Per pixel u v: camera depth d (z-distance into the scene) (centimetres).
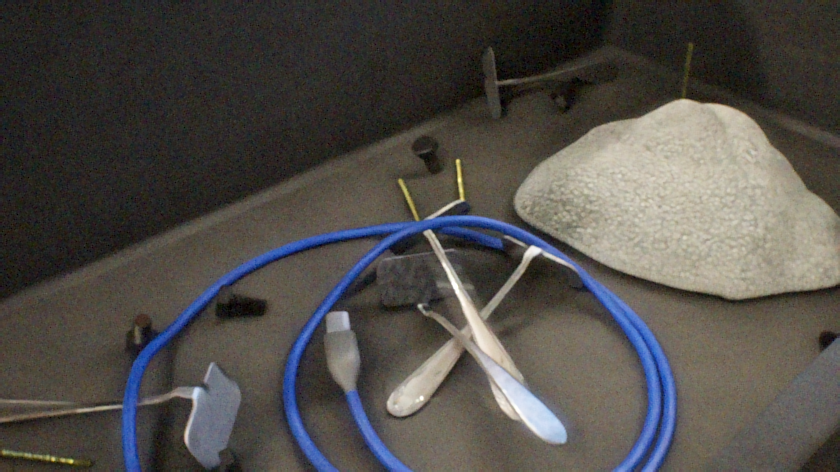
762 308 41.6
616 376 37.6
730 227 41.9
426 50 52.1
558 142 53.8
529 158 52.1
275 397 36.0
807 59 54.2
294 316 40.1
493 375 35.2
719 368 38.2
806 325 40.7
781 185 44.5
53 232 40.2
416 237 42.9
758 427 10.8
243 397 36.0
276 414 35.3
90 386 36.2
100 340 38.5
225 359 37.7
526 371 37.7
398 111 52.7
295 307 40.6
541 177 48.5
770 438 10.7
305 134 48.3
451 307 41.0
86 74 38.1
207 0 40.7
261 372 37.2
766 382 37.6
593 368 38.0
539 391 36.8
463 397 36.4
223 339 38.7
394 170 50.6
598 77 60.2
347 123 50.2
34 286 40.6
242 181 46.7
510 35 56.9
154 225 43.9
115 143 40.5
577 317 40.7
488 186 49.5
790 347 39.4
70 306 40.2
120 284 41.6
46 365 37.1
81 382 36.4
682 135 46.3
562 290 42.2
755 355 38.9
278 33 44.2
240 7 42.0
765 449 10.5
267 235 45.1
